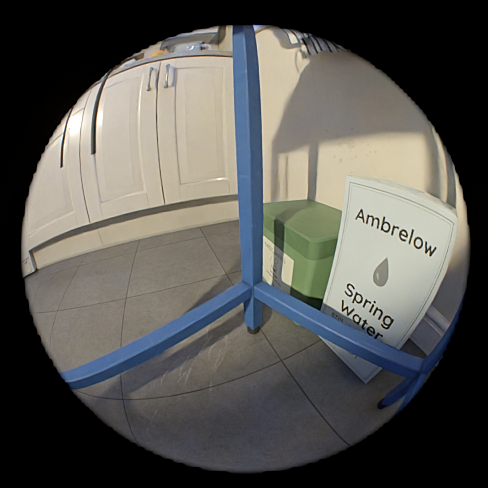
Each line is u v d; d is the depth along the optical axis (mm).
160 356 294
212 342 333
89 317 354
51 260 593
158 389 230
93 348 273
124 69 327
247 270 278
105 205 616
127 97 448
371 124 274
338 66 246
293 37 216
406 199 138
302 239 286
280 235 351
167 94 520
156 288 483
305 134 481
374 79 182
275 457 120
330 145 412
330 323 207
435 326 195
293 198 632
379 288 194
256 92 167
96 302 410
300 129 492
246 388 246
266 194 803
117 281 507
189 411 201
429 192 204
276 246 382
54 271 537
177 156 670
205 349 318
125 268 576
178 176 706
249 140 189
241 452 135
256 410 208
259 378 262
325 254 283
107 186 590
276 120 584
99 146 500
